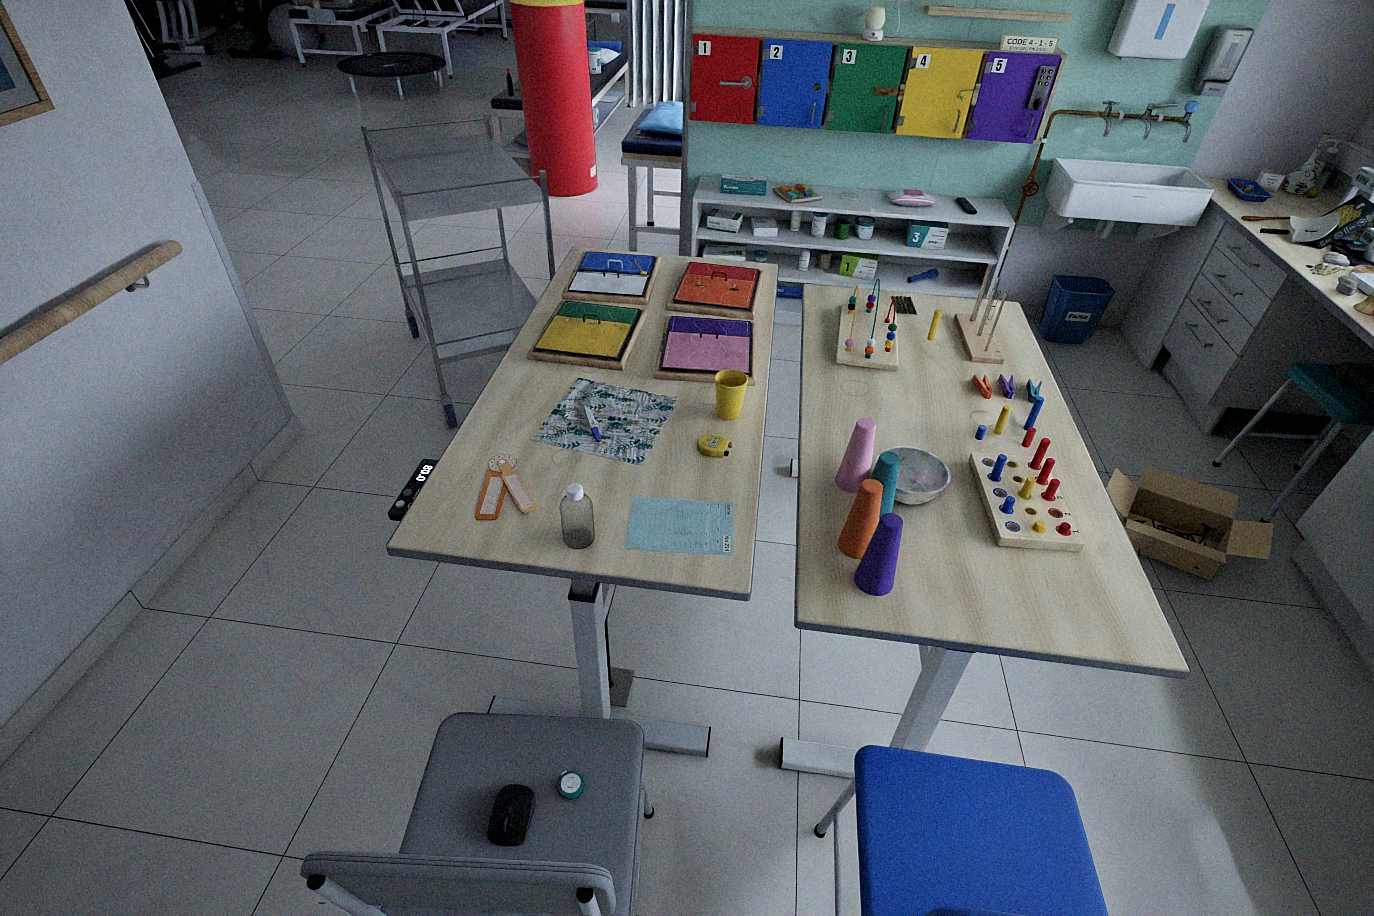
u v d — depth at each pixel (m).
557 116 4.587
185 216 2.209
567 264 2.310
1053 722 1.993
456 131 6.000
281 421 2.770
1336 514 2.245
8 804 1.748
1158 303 3.379
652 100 5.786
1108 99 3.065
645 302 2.109
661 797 1.804
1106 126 2.997
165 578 2.276
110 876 1.633
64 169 1.818
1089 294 3.380
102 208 1.933
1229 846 1.751
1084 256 3.531
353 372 3.219
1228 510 2.462
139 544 2.175
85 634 2.025
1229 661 2.163
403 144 2.969
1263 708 2.044
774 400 3.142
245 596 2.248
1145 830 1.775
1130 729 1.983
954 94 2.967
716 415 1.707
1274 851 1.745
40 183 1.763
